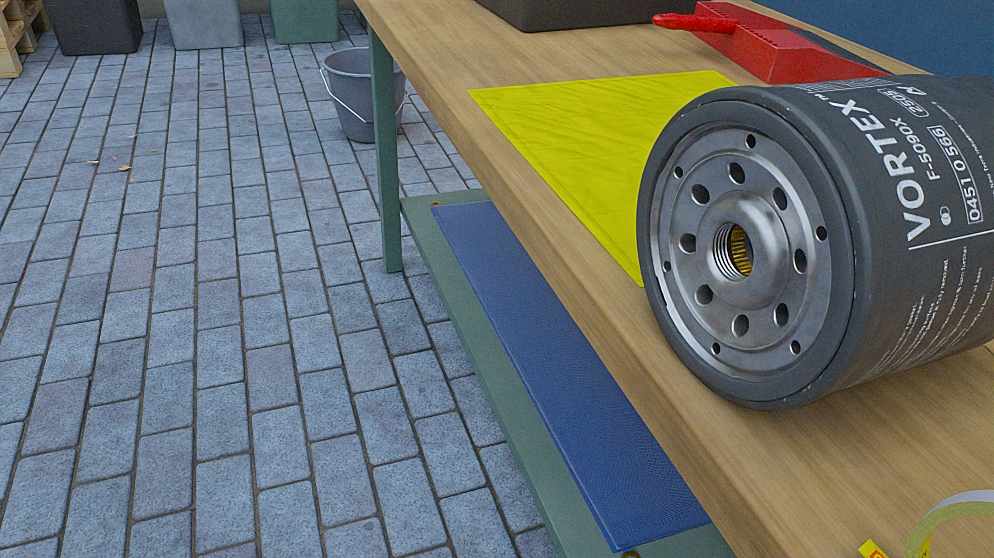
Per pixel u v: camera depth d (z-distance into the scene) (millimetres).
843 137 320
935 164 329
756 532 358
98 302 1657
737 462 381
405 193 2182
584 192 634
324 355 1538
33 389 1419
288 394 1435
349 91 2315
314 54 3282
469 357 1284
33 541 1141
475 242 1571
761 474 375
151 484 1237
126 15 3068
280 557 1131
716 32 969
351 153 2396
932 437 402
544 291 1425
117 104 2667
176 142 2417
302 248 1891
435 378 1494
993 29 1018
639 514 984
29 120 2510
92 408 1381
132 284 1725
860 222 304
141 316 1620
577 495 1016
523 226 623
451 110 793
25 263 1780
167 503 1206
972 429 409
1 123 2478
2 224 1937
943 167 330
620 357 477
